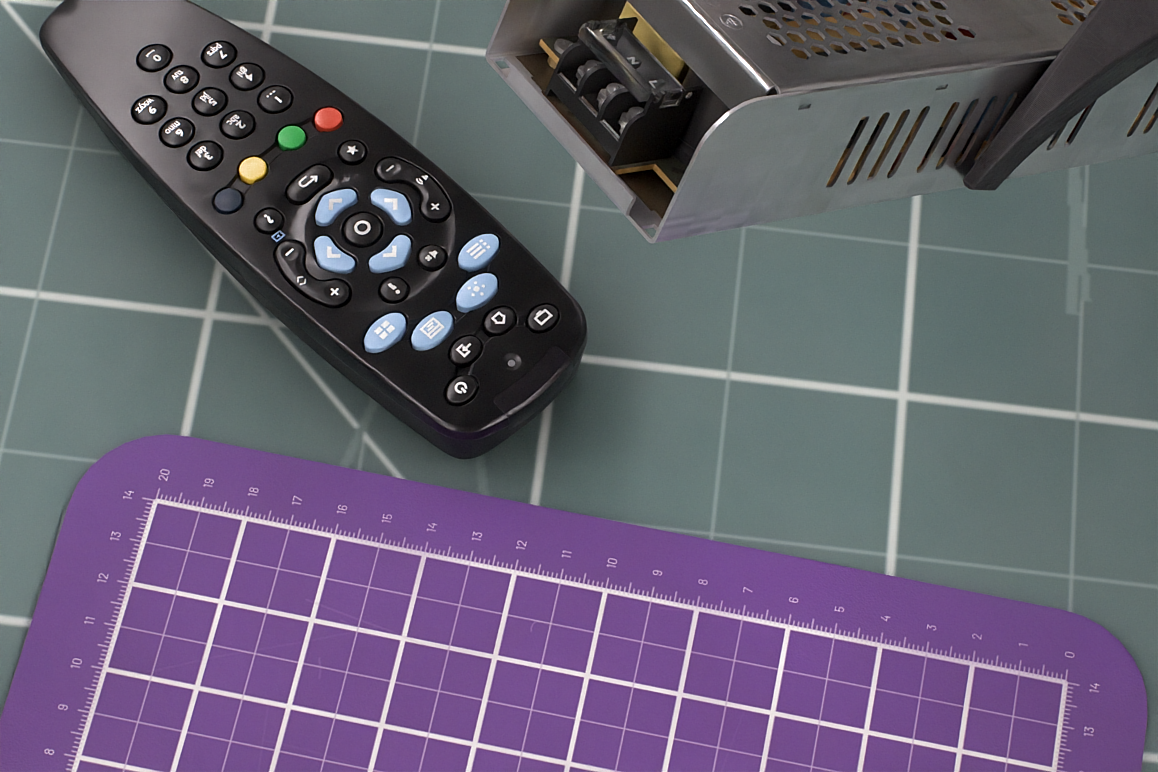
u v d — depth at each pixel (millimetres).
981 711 748
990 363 800
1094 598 767
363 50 843
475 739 740
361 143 797
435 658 751
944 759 742
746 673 751
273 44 843
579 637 755
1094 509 780
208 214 785
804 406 792
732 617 759
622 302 806
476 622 756
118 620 753
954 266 814
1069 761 742
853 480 782
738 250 815
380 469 779
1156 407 795
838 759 741
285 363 793
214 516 768
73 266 806
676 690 748
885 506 778
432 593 759
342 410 787
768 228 818
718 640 755
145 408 785
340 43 844
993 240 819
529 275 776
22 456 778
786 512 776
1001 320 806
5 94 832
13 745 736
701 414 790
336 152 794
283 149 796
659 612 759
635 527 770
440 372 760
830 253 815
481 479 778
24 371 790
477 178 823
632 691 748
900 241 818
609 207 820
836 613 760
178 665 748
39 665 746
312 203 785
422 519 769
